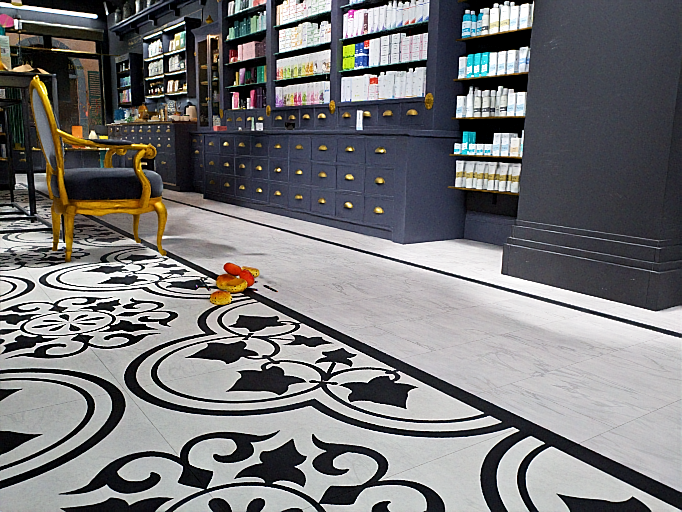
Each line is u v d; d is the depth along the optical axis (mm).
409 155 4058
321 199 4950
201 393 1675
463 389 1738
